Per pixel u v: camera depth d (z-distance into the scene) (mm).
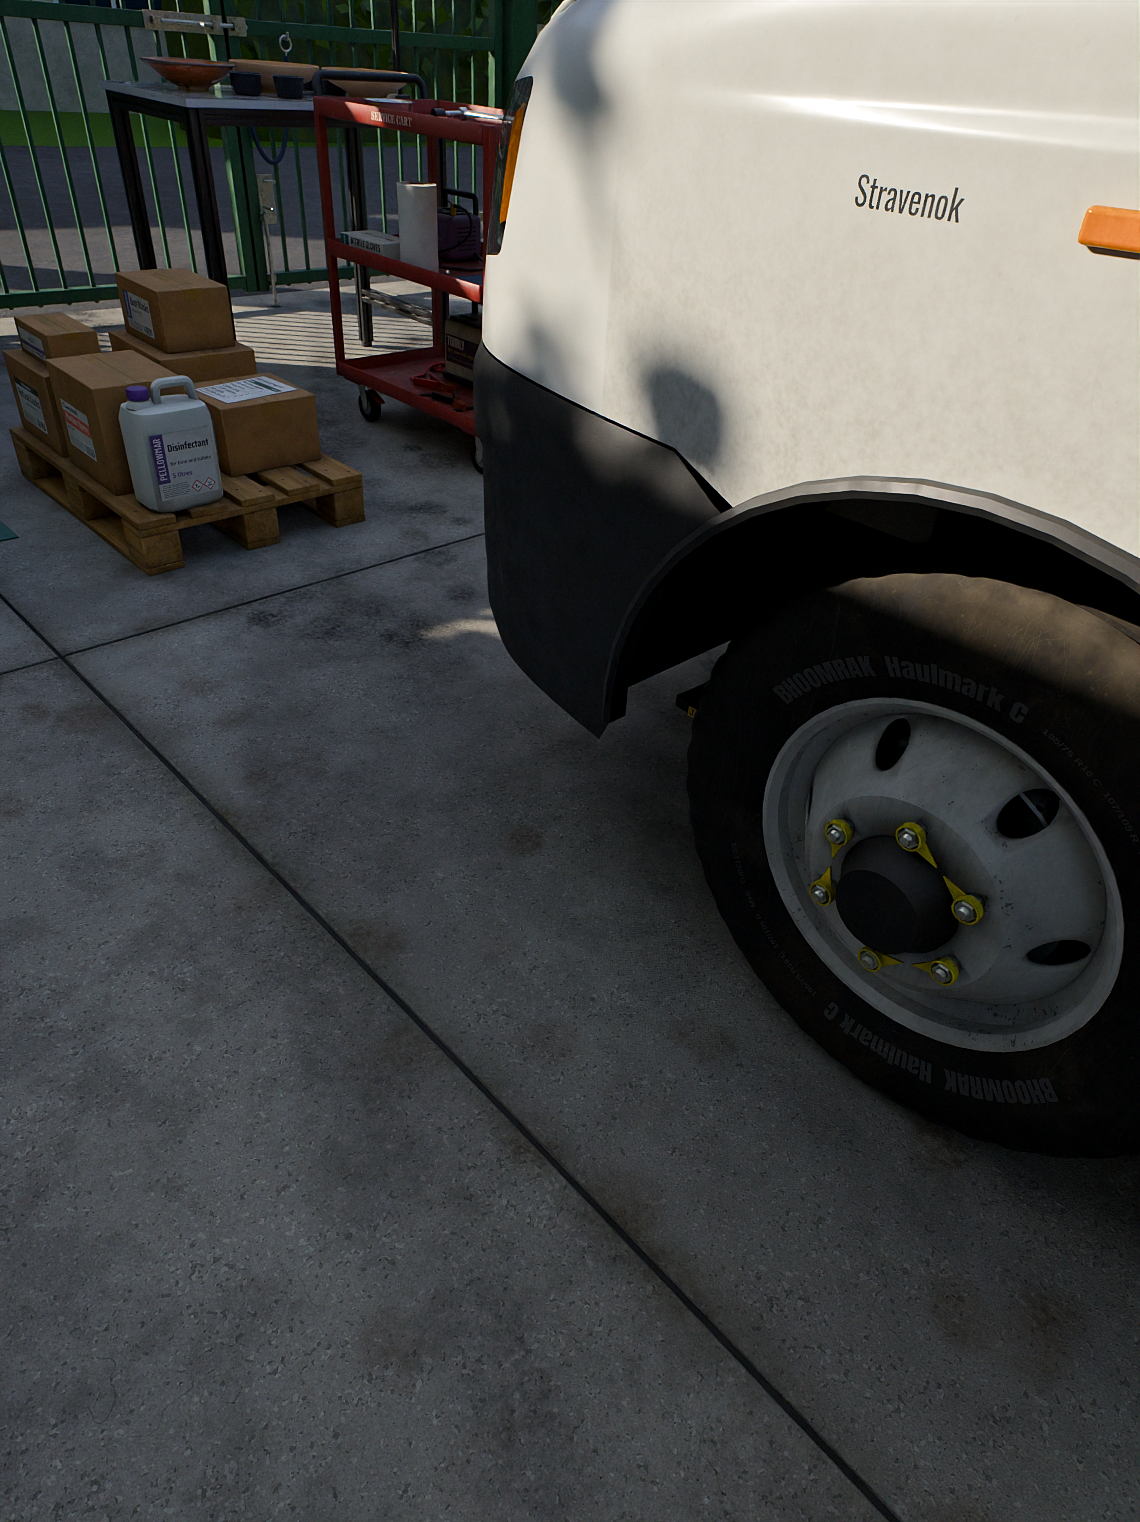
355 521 2713
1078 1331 1079
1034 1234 1163
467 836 1677
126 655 2089
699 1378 1017
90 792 1717
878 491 884
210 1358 1008
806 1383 1019
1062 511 789
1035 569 969
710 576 1286
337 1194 1152
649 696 2074
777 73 846
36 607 2233
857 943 1175
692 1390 1007
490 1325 1046
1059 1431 1001
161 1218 1120
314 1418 970
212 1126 1214
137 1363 1002
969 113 746
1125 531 761
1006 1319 1083
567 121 1058
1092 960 1050
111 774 1761
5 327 4095
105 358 2489
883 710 1120
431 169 3274
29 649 2086
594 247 1079
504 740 1914
